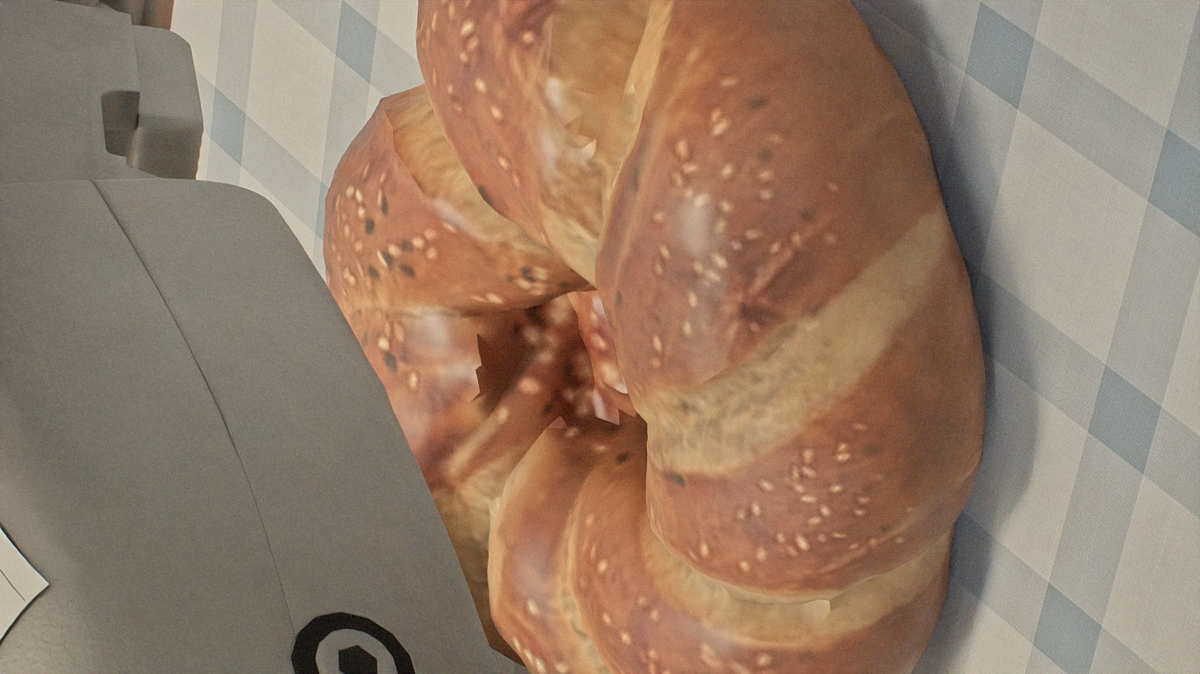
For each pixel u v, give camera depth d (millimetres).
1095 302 390
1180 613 390
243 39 528
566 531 438
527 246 426
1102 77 381
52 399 232
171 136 289
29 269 245
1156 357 384
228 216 259
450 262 433
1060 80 387
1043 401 401
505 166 414
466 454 446
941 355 393
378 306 447
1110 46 379
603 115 403
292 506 231
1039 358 400
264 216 262
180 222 256
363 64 502
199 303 246
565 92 404
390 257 439
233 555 226
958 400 395
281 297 251
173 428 233
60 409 232
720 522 401
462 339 439
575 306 442
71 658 219
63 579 222
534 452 444
